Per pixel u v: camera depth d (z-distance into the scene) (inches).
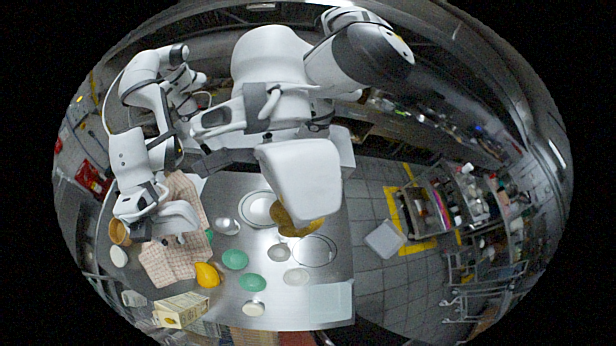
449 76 53.24
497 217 62.56
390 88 70.08
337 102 52.66
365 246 48.85
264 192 22.09
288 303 12.58
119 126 38.83
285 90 4.72
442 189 49.64
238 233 17.80
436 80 59.87
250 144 26.66
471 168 37.58
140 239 5.05
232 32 34.07
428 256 47.96
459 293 31.67
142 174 6.56
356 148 84.25
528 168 69.28
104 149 29.63
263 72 4.40
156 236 8.32
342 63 4.29
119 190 5.15
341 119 87.33
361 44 3.07
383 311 30.42
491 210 57.06
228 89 43.54
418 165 87.34
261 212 20.32
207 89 48.48
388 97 76.48
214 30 28.72
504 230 45.90
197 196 19.53
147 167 7.16
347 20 4.41
